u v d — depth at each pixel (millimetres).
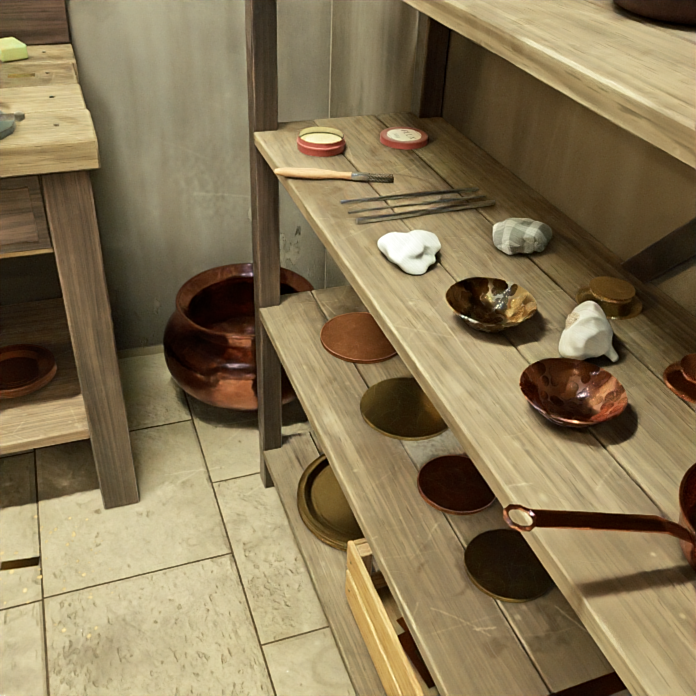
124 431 1715
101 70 1878
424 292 981
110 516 1807
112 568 1689
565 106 1141
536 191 1247
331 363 1465
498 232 1070
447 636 1004
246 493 1881
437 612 1032
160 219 2132
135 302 2243
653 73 509
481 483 1214
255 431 2062
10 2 1721
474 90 1379
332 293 1666
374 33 1753
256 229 1512
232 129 2062
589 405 805
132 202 2080
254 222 1519
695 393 824
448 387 827
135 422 2071
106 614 1597
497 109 1317
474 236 1109
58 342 1959
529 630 1016
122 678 1485
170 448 1997
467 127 1424
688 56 546
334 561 1575
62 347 1943
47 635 1556
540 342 902
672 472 736
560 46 554
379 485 1215
